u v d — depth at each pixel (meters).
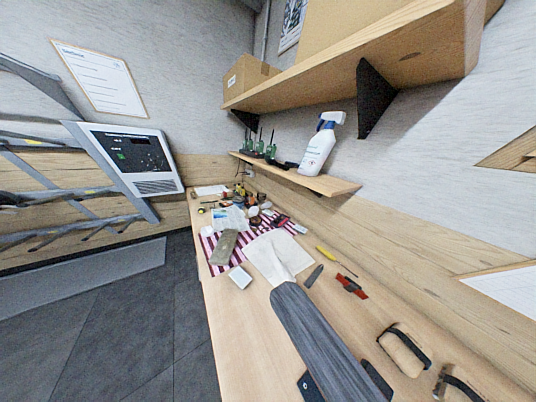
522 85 0.214
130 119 0.710
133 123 0.726
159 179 0.864
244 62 0.504
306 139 0.602
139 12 0.519
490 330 0.304
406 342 0.308
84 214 0.918
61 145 0.624
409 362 0.289
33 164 0.654
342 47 0.221
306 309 0.293
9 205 0.590
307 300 0.311
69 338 0.713
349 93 0.382
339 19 0.227
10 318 0.760
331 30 0.240
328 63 0.254
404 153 0.348
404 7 0.159
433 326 0.376
